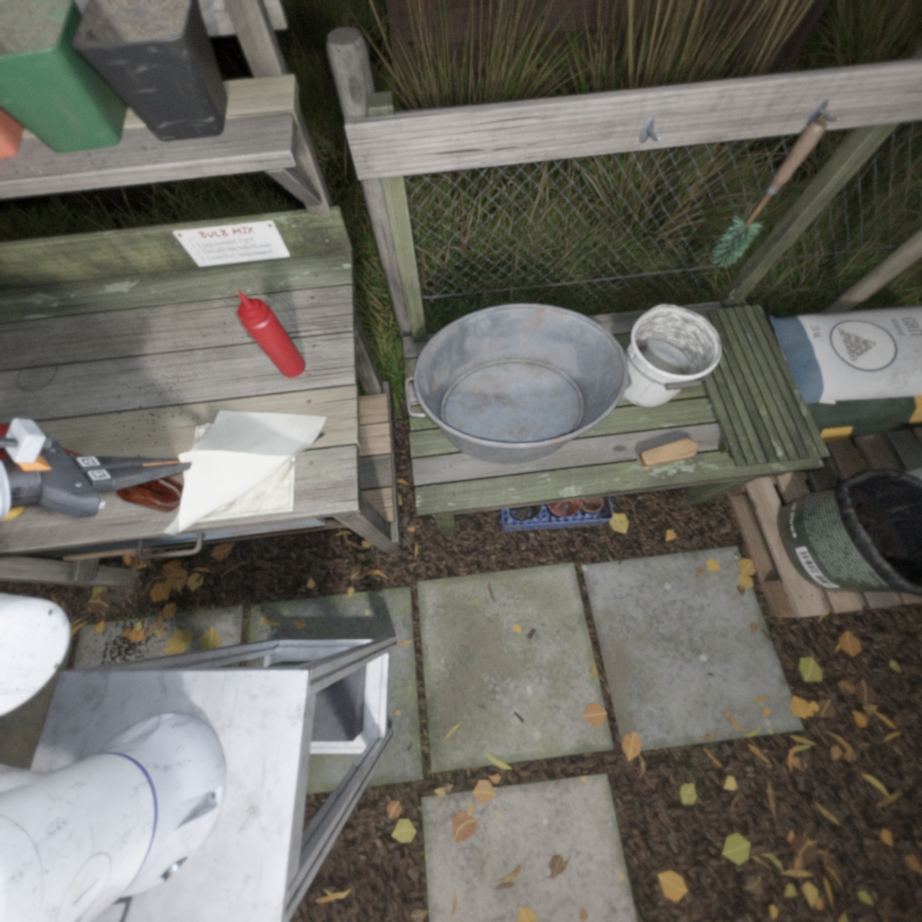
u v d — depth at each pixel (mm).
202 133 556
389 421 1425
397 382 1716
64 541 699
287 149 550
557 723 1290
